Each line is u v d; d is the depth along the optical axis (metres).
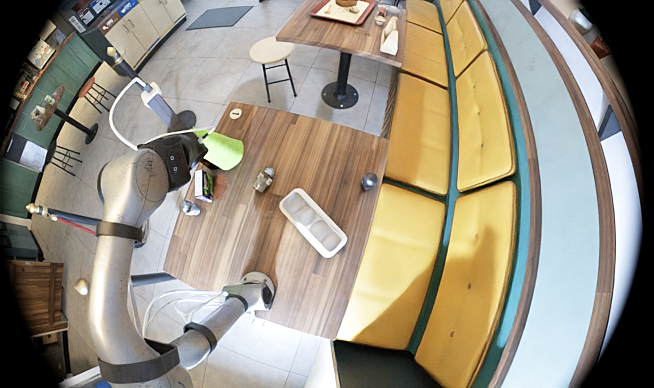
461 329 0.503
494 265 0.490
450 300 0.627
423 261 0.852
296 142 0.666
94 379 0.664
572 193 0.309
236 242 0.587
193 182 0.631
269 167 0.606
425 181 0.941
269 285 0.545
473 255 0.613
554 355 0.195
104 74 1.841
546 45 0.359
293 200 0.606
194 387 0.990
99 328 0.079
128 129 1.535
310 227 0.574
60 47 0.989
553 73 0.362
